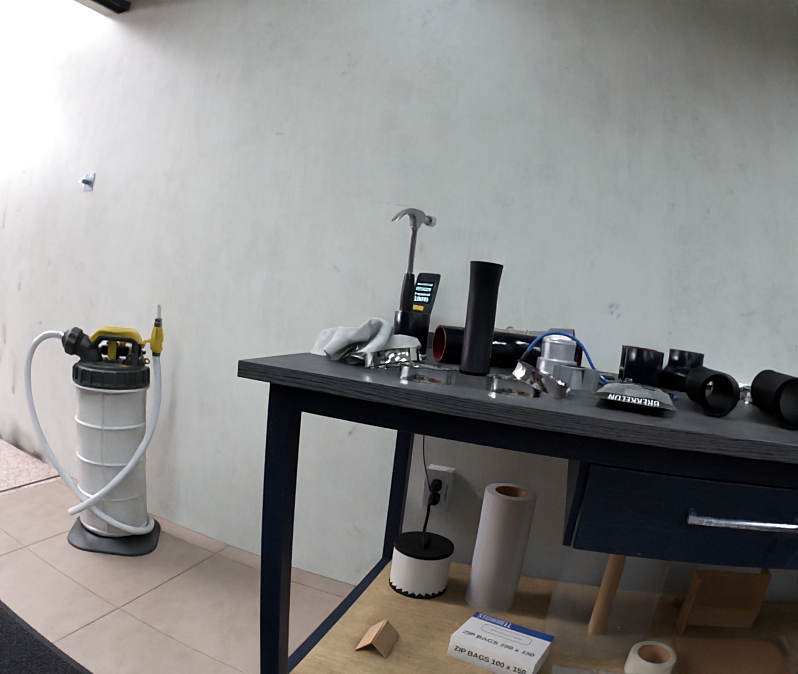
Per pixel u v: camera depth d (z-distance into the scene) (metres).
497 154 1.417
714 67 1.168
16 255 2.187
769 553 0.567
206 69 1.734
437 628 1.107
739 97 1.153
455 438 0.713
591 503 0.657
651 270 1.299
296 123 1.618
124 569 1.467
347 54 1.546
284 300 1.662
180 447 1.844
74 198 2.004
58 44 2.081
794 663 0.810
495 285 0.896
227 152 1.711
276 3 1.624
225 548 1.765
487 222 1.441
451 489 1.496
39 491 1.860
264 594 0.835
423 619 1.143
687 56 1.195
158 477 1.895
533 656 0.920
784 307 1.165
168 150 1.803
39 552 1.407
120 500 1.579
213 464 1.796
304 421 1.663
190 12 1.760
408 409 0.732
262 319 1.693
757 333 1.200
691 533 0.610
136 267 1.875
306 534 1.688
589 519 0.659
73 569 1.377
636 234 1.306
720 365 1.245
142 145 1.850
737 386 0.697
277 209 1.655
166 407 1.855
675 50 1.205
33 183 2.126
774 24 1.063
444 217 1.480
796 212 1.127
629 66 1.262
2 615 1.015
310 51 1.589
